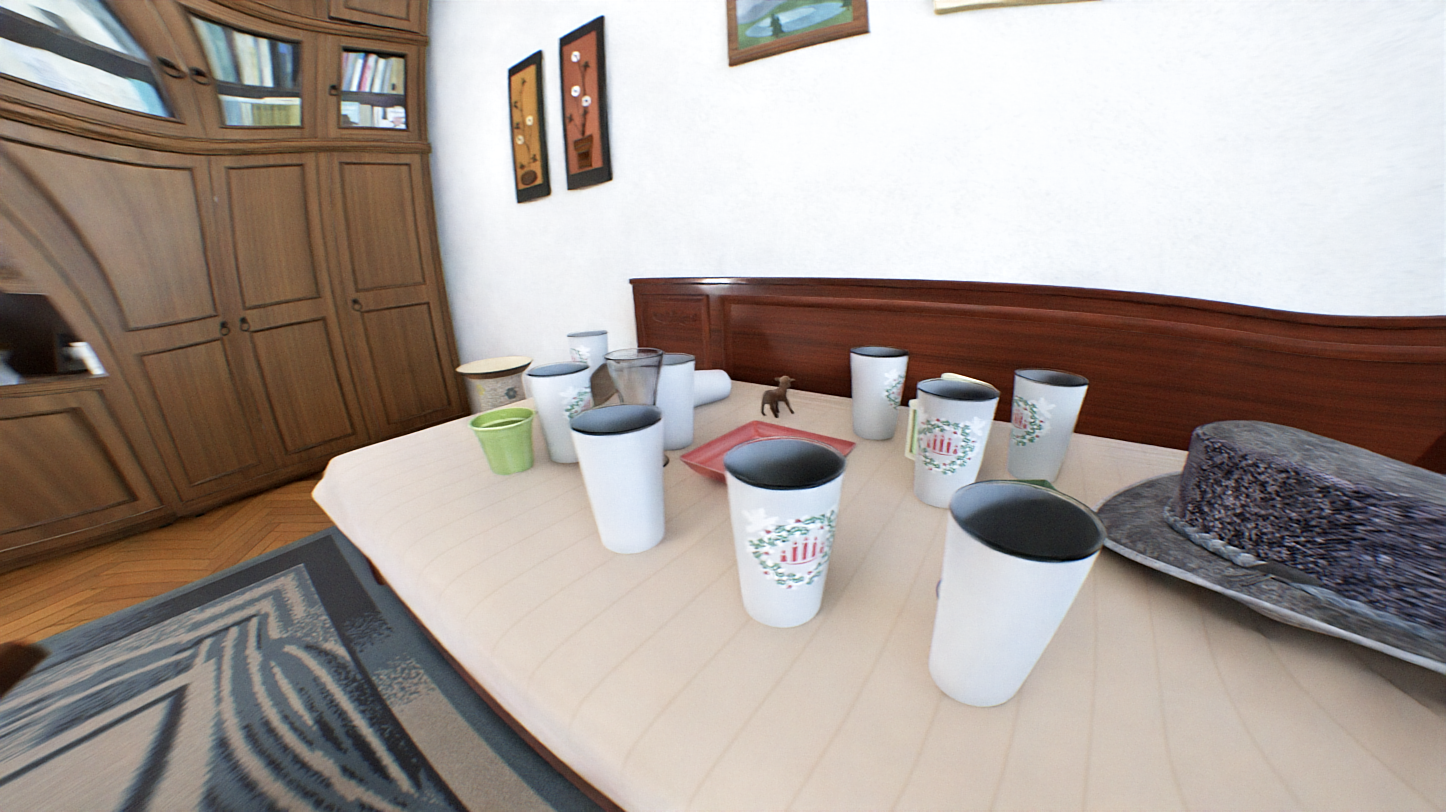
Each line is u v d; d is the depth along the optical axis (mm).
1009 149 694
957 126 729
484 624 351
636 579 403
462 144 1648
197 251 1113
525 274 1613
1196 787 168
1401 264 417
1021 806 180
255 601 872
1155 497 436
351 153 1494
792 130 905
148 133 944
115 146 915
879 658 305
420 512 513
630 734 257
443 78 1626
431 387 1982
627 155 1178
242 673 659
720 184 1044
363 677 726
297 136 1299
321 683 686
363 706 658
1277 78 429
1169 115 523
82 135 878
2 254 889
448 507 525
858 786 211
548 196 1417
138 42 919
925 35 699
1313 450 261
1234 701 206
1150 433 649
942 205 790
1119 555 384
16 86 834
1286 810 161
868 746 236
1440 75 382
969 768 211
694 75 990
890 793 204
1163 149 549
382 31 1400
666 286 1169
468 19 1431
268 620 820
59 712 586
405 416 1899
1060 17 560
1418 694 208
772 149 944
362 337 1697
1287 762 176
